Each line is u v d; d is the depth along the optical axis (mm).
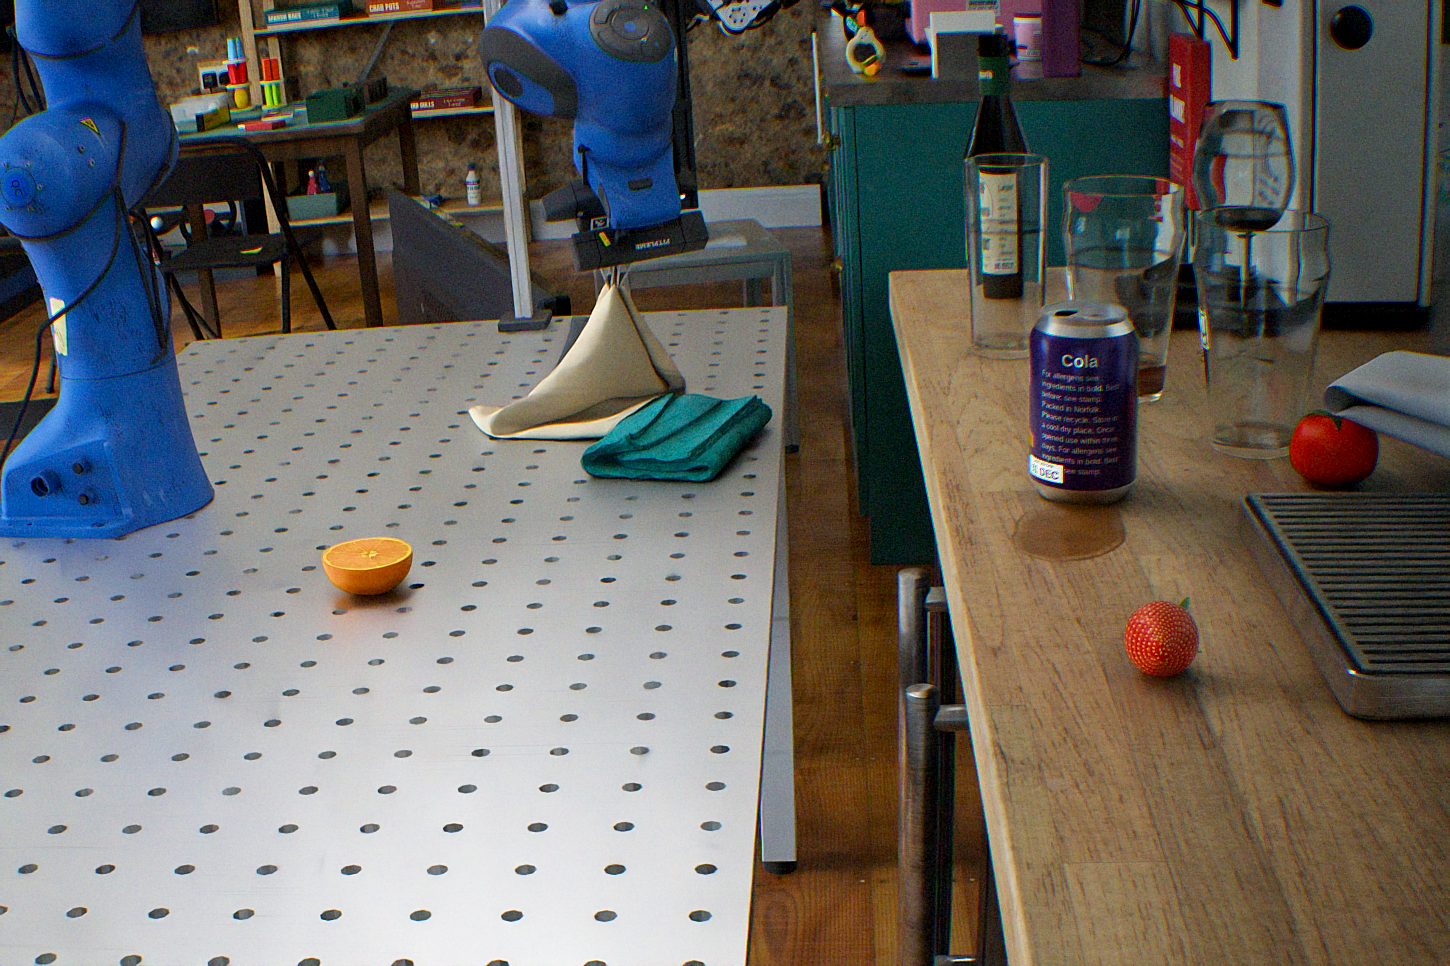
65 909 1073
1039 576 985
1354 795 735
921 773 1189
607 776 1152
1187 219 3114
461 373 2084
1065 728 820
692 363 2025
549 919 1008
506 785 1156
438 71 6700
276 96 5362
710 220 6750
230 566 1577
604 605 1415
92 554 1649
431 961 982
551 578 1469
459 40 6638
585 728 1217
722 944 966
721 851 1053
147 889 1085
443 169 6875
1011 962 708
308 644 1399
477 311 2845
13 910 1079
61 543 1689
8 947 1041
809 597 3418
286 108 5349
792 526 3771
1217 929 660
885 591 3407
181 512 1715
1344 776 751
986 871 1291
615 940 981
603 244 1652
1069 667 877
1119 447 1055
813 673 3114
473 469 1751
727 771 1141
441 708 1269
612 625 1369
